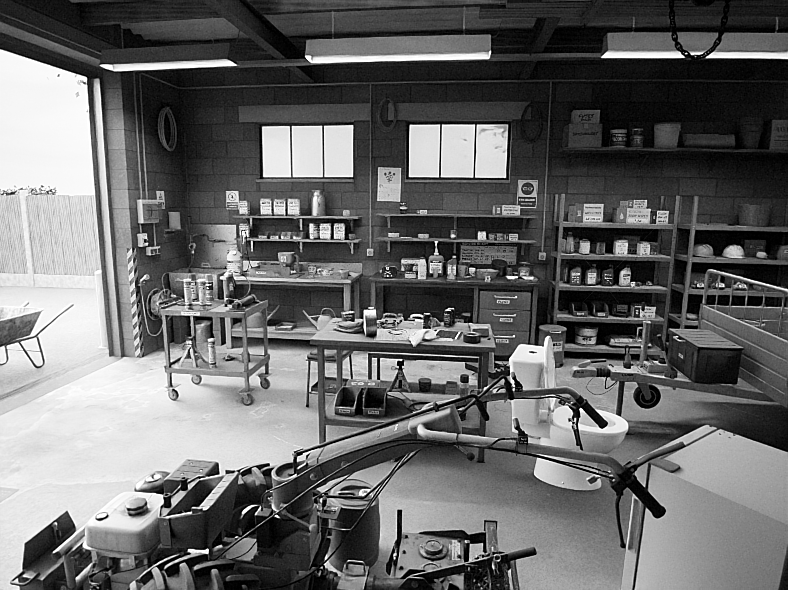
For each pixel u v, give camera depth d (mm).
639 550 1683
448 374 5032
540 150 5599
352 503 2265
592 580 2250
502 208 5546
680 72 5282
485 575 2164
